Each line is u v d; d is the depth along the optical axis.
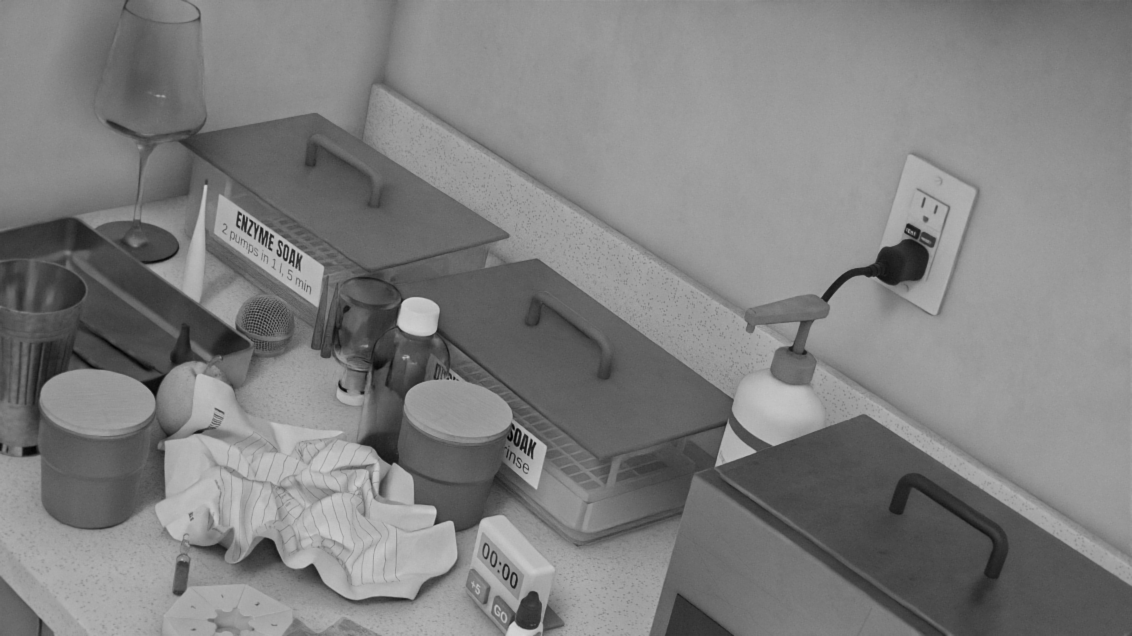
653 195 1.855
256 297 1.740
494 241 1.819
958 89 1.596
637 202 1.871
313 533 1.524
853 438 1.409
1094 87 1.508
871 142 1.668
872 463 1.384
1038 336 1.589
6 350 1.485
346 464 1.537
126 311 1.758
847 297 1.718
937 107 1.614
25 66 1.782
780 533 1.292
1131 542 1.564
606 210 1.902
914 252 1.632
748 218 1.779
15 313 1.464
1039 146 1.553
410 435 1.539
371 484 1.541
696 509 1.338
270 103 2.004
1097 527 1.584
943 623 1.230
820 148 1.707
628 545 1.607
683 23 1.787
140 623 1.397
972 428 1.652
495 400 1.575
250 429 1.578
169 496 1.528
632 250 1.868
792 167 1.733
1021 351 1.603
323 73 2.033
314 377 1.733
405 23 2.051
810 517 1.307
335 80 2.049
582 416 1.575
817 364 1.742
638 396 1.620
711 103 1.783
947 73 1.600
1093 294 1.545
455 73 2.013
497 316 1.689
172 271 1.844
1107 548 1.570
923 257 1.636
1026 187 1.569
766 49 1.727
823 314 1.494
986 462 1.649
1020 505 1.616
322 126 1.953
